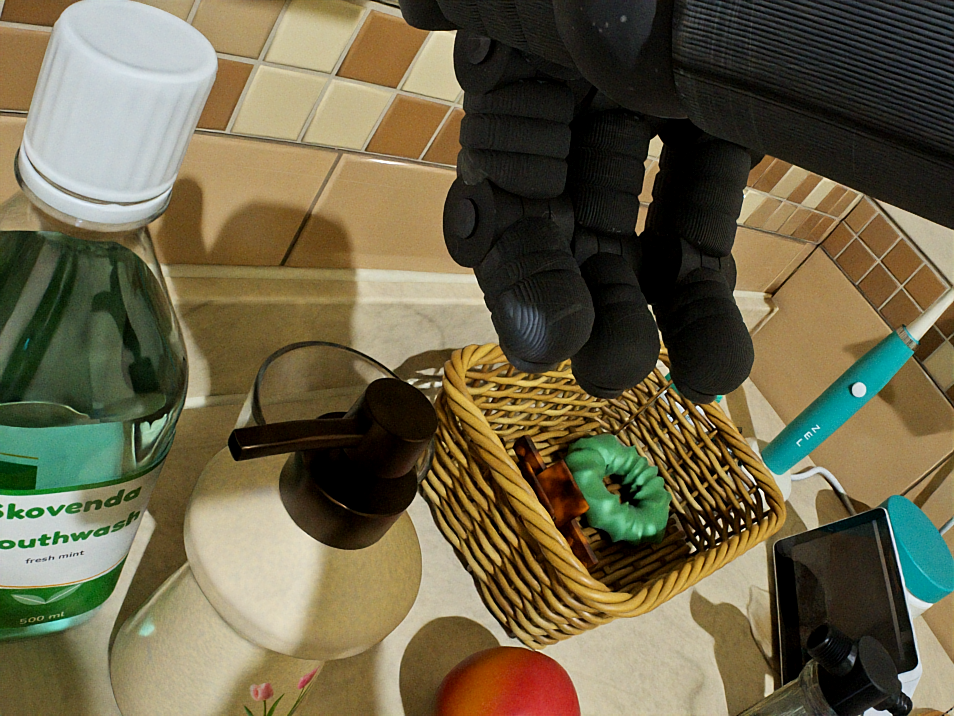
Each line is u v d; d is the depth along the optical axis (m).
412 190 0.360
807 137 0.055
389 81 0.299
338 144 0.313
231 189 0.302
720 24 0.054
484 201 0.109
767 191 0.551
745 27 0.053
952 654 0.610
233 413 0.377
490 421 0.452
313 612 0.183
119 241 0.290
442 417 0.376
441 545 0.394
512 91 0.105
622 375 0.117
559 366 0.462
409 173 0.350
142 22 0.148
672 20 0.057
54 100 0.136
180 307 0.312
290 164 0.308
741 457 0.482
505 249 0.108
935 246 0.617
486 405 0.432
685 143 0.126
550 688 0.286
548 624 0.351
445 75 0.312
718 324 0.120
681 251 0.125
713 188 0.125
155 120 0.143
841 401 0.552
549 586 0.339
